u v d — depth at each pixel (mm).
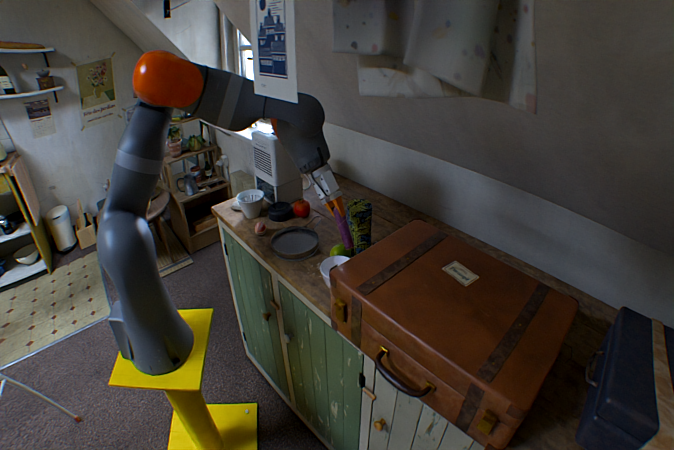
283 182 1321
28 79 2084
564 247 922
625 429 427
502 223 1076
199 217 2773
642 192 587
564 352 714
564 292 900
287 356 1287
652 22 341
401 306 679
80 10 2185
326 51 1026
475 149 981
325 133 1624
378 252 836
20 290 2022
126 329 874
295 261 1065
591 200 764
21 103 2095
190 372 921
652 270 708
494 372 526
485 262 792
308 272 1020
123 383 845
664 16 330
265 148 1273
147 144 750
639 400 429
